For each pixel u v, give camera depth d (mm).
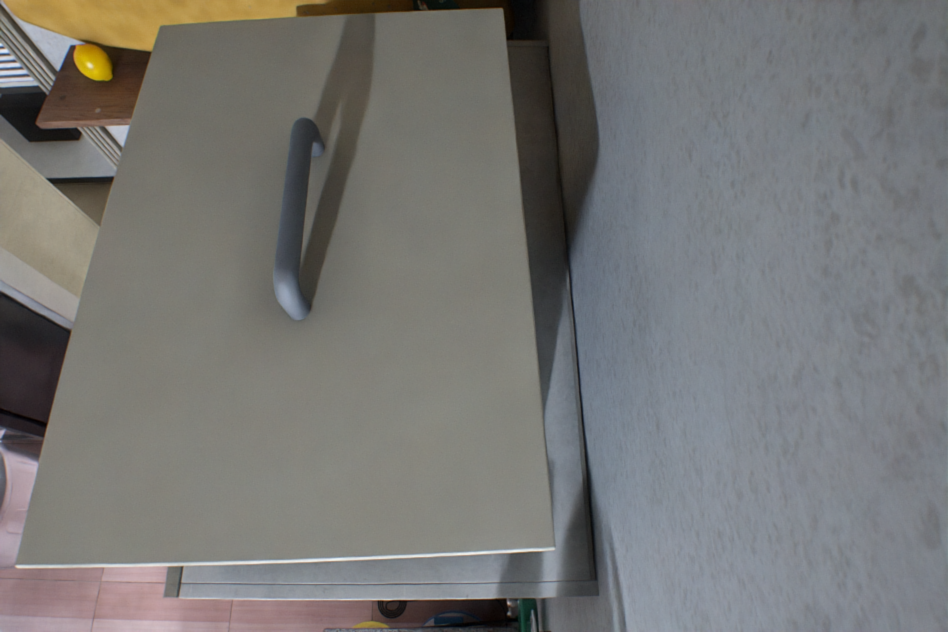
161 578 2243
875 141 154
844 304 170
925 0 134
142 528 308
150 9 940
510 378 345
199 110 437
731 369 250
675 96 314
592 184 548
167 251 383
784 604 204
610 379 485
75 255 2529
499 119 432
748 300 233
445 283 372
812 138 185
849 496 168
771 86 210
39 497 314
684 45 298
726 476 256
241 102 440
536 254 694
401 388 342
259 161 415
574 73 634
